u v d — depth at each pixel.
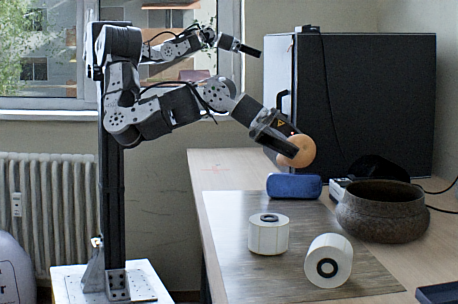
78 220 1.986
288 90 1.491
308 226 1.094
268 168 1.656
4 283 1.727
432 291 0.720
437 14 1.554
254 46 2.090
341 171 1.421
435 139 1.554
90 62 1.301
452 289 0.719
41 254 2.068
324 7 2.082
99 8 2.211
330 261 0.781
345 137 1.420
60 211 2.064
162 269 2.109
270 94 1.756
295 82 1.439
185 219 2.104
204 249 1.008
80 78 2.202
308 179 1.291
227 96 0.982
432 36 1.411
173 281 2.108
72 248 2.065
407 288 0.756
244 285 0.822
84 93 2.184
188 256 2.106
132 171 2.106
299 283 0.816
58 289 1.330
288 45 1.493
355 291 0.766
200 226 1.139
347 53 1.417
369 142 1.419
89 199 1.984
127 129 1.012
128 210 2.109
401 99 1.415
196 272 2.106
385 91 1.416
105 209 1.308
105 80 1.106
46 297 2.109
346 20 2.081
